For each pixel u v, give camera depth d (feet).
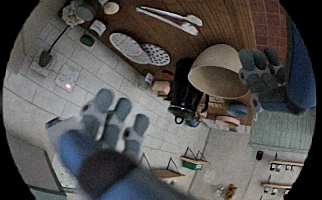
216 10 0.877
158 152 3.408
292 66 0.210
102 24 1.354
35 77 1.197
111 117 0.587
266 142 4.624
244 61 0.536
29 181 0.570
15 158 0.660
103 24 1.367
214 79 1.524
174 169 4.212
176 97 1.629
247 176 4.525
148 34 1.482
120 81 2.301
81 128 0.304
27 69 1.079
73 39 1.532
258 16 2.799
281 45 3.191
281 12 2.086
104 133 0.551
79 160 0.211
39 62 1.086
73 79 1.612
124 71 2.337
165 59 1.894
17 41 0.381
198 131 5.297
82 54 1.697
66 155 0.232
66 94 1.598
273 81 0.509
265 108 0.446
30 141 1.176
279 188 3.295
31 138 1.194
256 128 5.144
